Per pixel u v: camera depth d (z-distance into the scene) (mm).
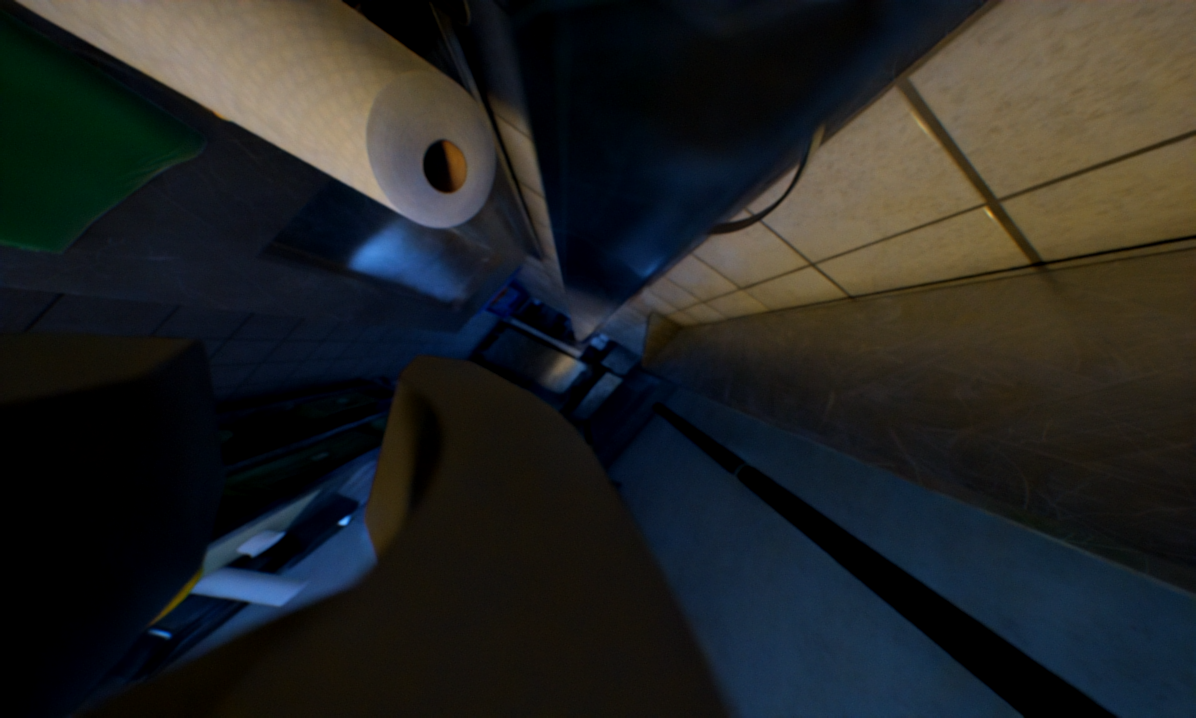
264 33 118
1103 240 185
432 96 149
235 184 245
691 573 1558
